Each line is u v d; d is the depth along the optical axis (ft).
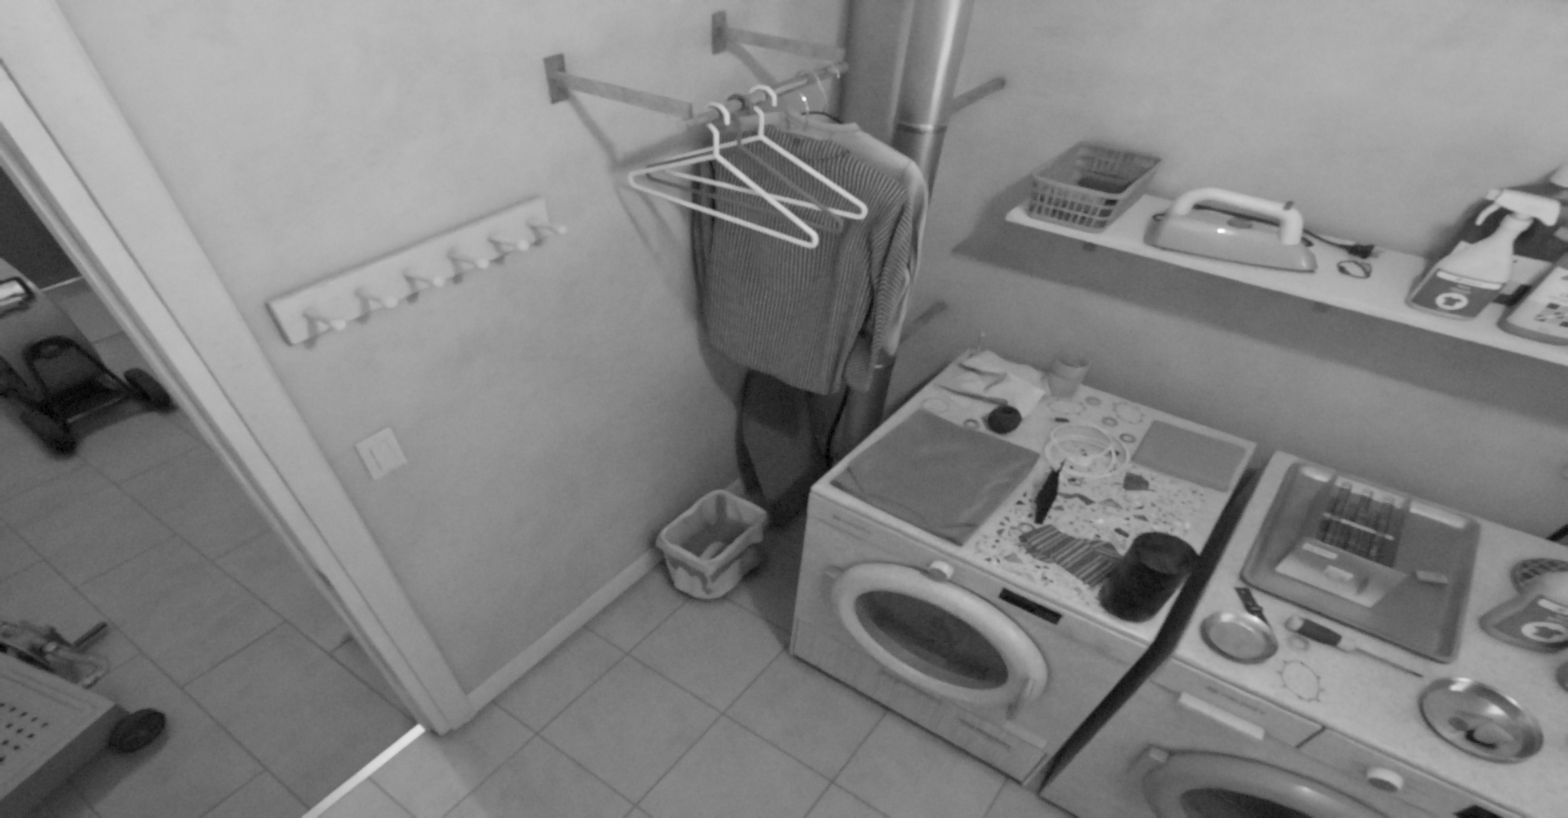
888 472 5.786
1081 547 5.235
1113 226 5.541
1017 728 6.227
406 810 6.637
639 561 8.409
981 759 7.048
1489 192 4.226
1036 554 5.243
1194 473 5.859
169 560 8.674
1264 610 4.930
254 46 3.283
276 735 7.130
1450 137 4.779
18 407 10.684
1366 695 4.481
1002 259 6.993
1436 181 4.948
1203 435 6.206
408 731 7.178
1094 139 5.930
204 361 3.763
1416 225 5.147
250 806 6.640
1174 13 5.166
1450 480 6.028
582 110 4.784
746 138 5.290
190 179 3.346
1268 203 4.897
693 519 8.259
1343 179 5.213
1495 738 4.191
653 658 7.805
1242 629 4.780
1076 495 5.692
